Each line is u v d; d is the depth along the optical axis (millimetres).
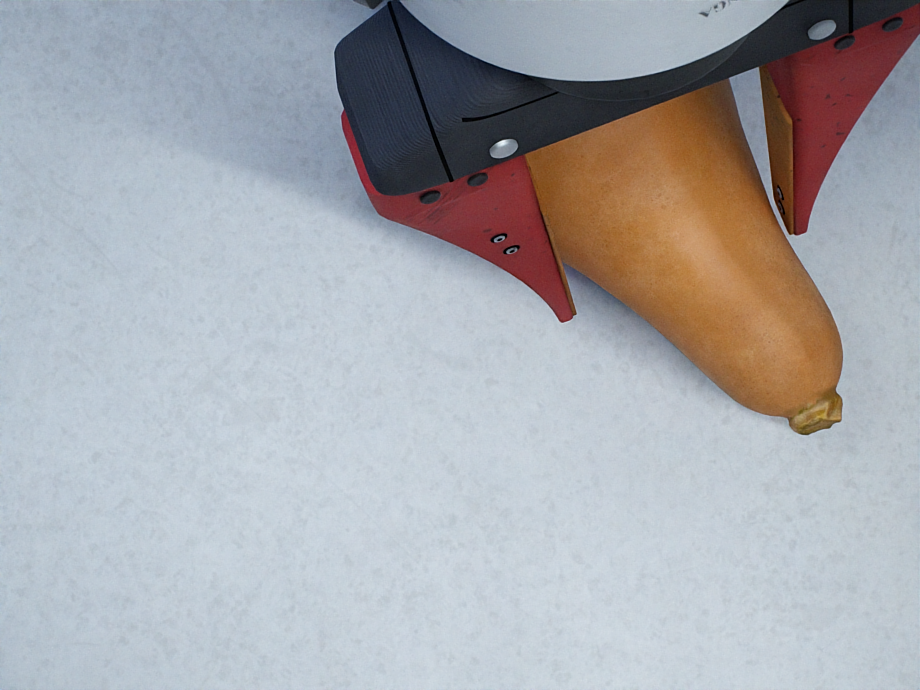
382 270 646
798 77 494
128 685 637
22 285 646
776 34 458
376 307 645
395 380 644
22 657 637
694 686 636
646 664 637
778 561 639
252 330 645
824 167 545
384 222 647
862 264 646
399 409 643
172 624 638
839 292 645
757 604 638
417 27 459
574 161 561
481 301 645
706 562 639
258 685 637
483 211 501
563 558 639
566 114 460
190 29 652
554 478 641
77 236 647
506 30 388
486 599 638
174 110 650
